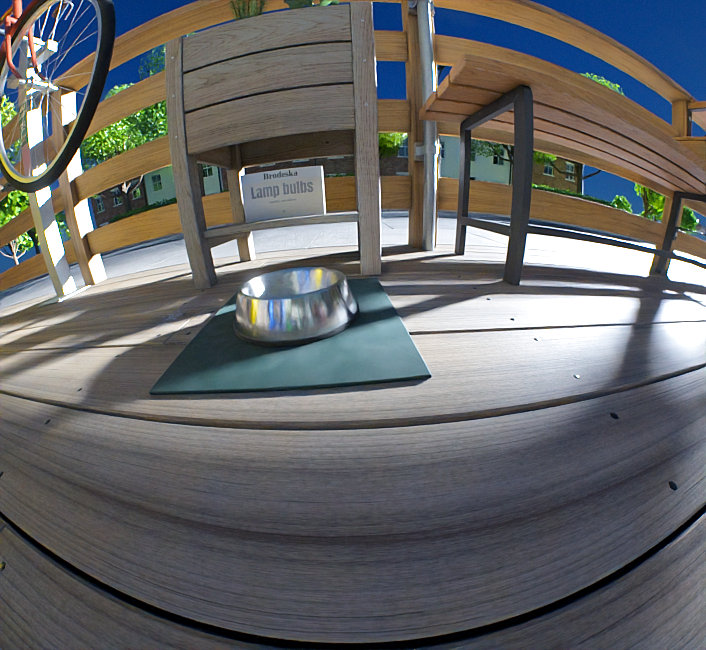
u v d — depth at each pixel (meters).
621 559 0.073
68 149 0.334
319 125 0.411
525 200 0.411
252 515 0.129
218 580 0.091
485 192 0.813
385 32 0.529
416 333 0.328
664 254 0.585
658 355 0.234
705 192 0.417
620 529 0.088
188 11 0.387
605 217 0.818
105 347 0.330
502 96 0.373
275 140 0.656
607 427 0.159
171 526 0.114
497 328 0.329
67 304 0.639
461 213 0.711
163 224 0.832
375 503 0.138
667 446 0.123
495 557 0.099
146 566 0.088
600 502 0.108
